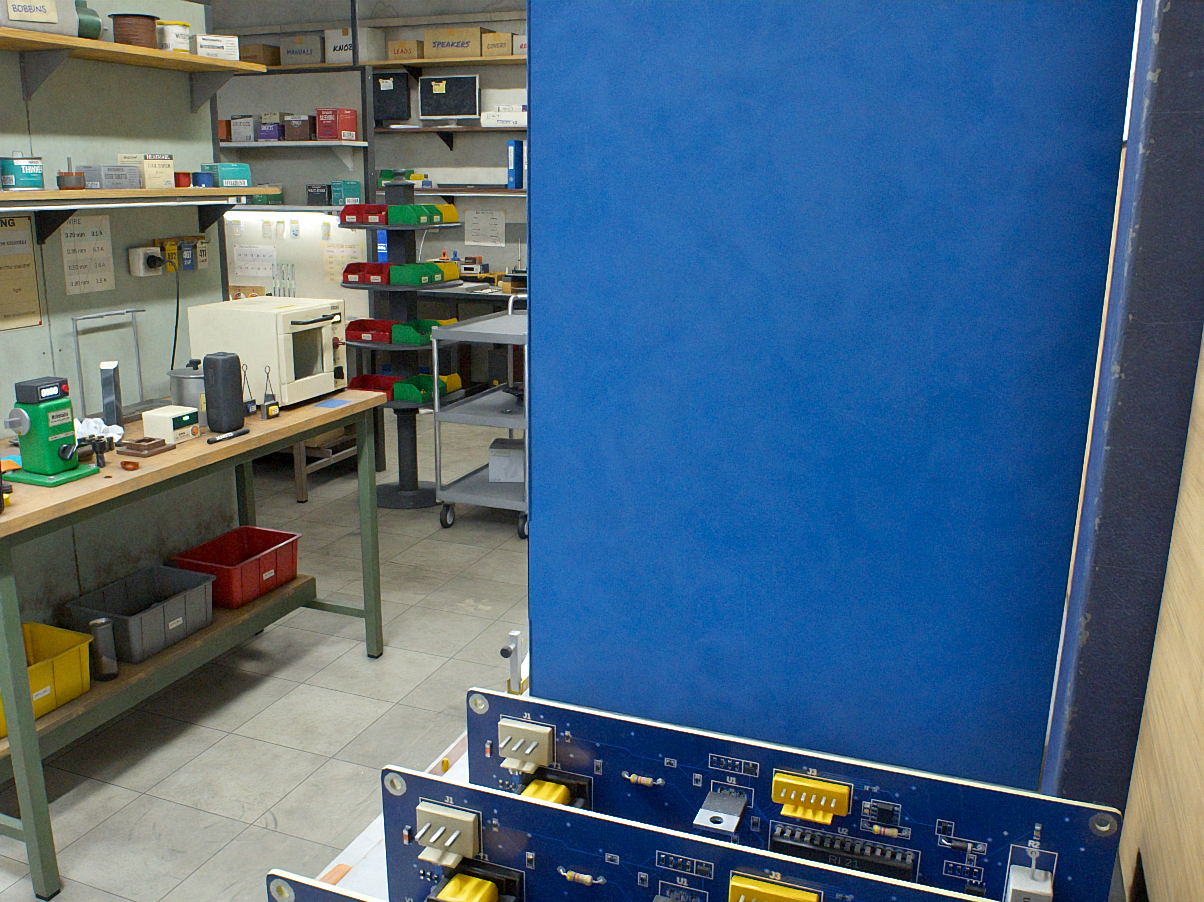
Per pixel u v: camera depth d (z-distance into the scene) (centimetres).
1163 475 30.1
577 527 44.9
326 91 510.4
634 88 39.7
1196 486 27.5
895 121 36.7
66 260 272.2
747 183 39.0
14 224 256.1
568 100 40.7
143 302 299.3
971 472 38.5
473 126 695.6
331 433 523.6
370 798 259.9
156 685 277.4
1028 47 34.6
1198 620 25.4
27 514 201.6
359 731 291.7
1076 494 37.4
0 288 254.4
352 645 345.7
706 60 38.5
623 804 29.0
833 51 36.9
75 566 285.6
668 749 28.0
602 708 46.6
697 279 40.6
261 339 288.3
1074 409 36.8
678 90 39.1
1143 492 30.4
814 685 42.7
